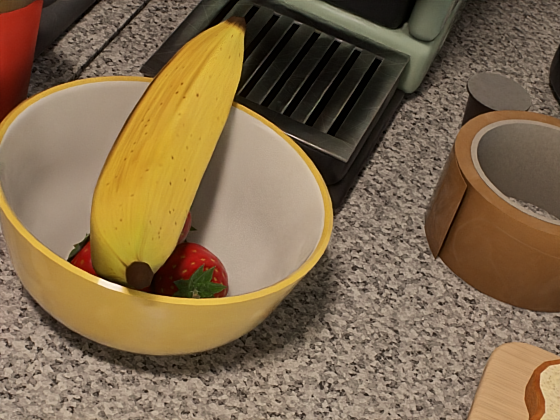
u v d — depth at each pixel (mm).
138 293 559
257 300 577
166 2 842
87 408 599
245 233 671
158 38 813
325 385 643
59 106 647
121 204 580
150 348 592
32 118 634
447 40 888
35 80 756
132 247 558
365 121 740
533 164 768
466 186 697
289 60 764
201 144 630
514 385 655
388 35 802
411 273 715
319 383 643
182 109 623
